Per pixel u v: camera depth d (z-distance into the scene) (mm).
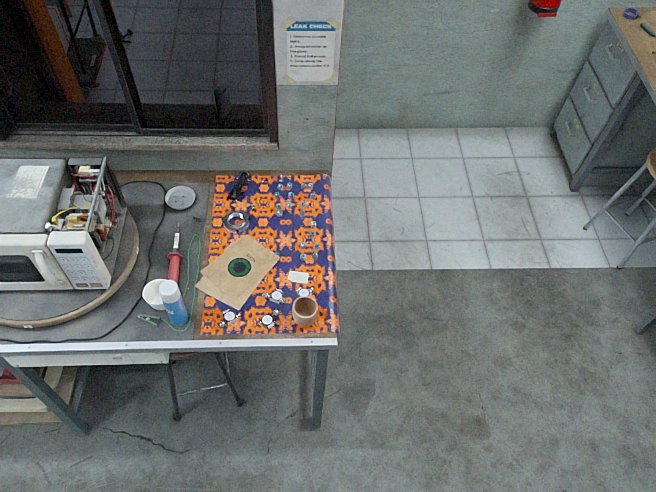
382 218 3180
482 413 2538
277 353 2683
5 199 1650
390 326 2781
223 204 2046
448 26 3029
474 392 2594
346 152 3478
